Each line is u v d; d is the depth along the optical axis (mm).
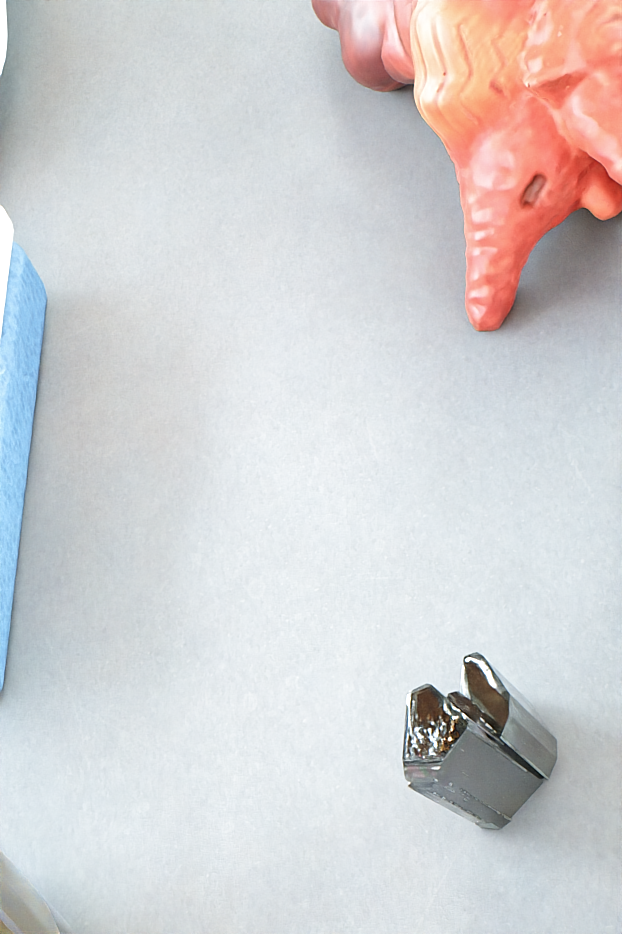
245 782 297
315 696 299
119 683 318
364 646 299
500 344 316
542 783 274
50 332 366
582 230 319
